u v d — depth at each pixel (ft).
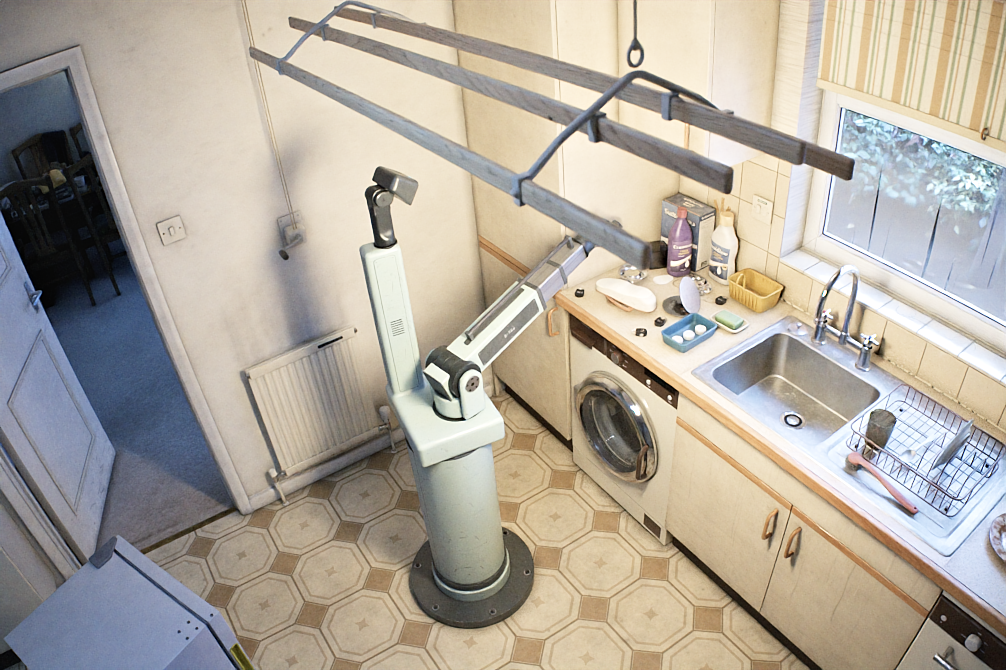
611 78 2.967
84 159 13.770
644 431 8.259
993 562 5.030
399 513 10.022
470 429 7.090
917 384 6.803
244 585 9.162
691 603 8.449
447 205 9.634
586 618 8.439
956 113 5.547
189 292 8.162
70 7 5.944
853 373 7.033
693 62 6.546
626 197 8.526
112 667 5.169
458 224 9.886
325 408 9.876
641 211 8.786
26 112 15.718
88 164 13.899
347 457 10.732
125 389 12.856
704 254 8.715
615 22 7.186
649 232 9.052
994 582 4.885
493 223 9.558
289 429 9.714
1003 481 5.655
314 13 7.381
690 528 8.300
